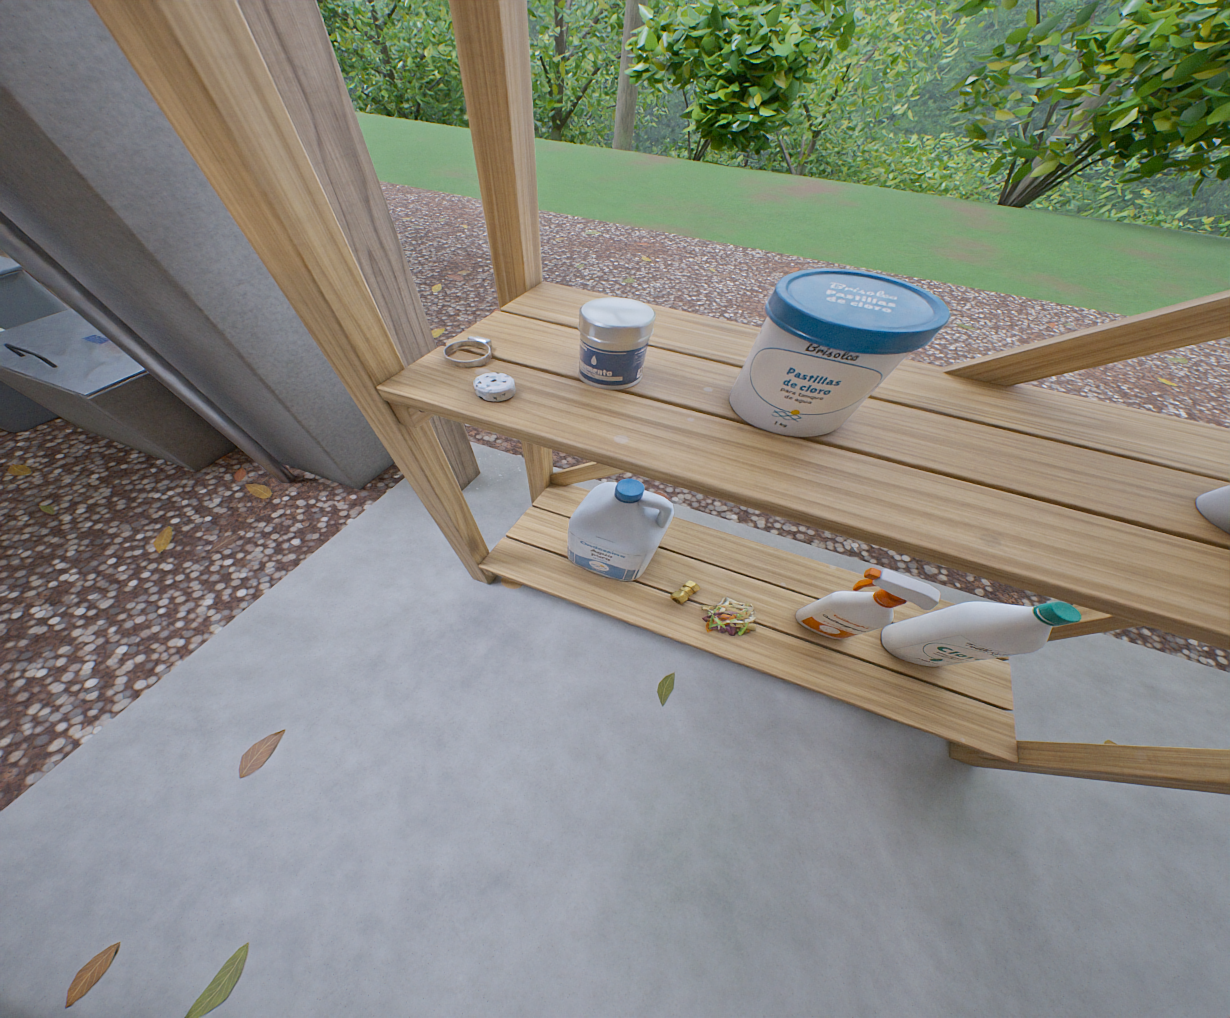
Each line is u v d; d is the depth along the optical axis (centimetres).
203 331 65.0
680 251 220.7
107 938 56.5
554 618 88.3
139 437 97.9
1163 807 71.7
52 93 41.8
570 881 62.3
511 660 82.4
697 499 111.3
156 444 98.3
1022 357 39.7
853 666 71.6
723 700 79.5
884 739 76.5
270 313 68.9
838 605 65.2
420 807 67.0
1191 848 68.3
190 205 54.4
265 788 67.7
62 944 56.0
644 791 69.8
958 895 63.3
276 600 88.0
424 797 67.9
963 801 70.9
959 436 36.9
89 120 44.5
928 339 27.3
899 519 30.5
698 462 33.3
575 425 35.4
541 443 35.5
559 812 67.5
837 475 33.0
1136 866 66.5
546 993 55.2
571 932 58.9
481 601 90.0
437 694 77.8
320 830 64.7
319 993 54.3
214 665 79.2
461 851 63.9
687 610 76.8
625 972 56.7
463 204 252.2
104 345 94.8
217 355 70.4
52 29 40.1
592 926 59.4
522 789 69.2
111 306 69.2
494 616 88.0
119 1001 53.2
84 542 94.6
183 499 103.5
